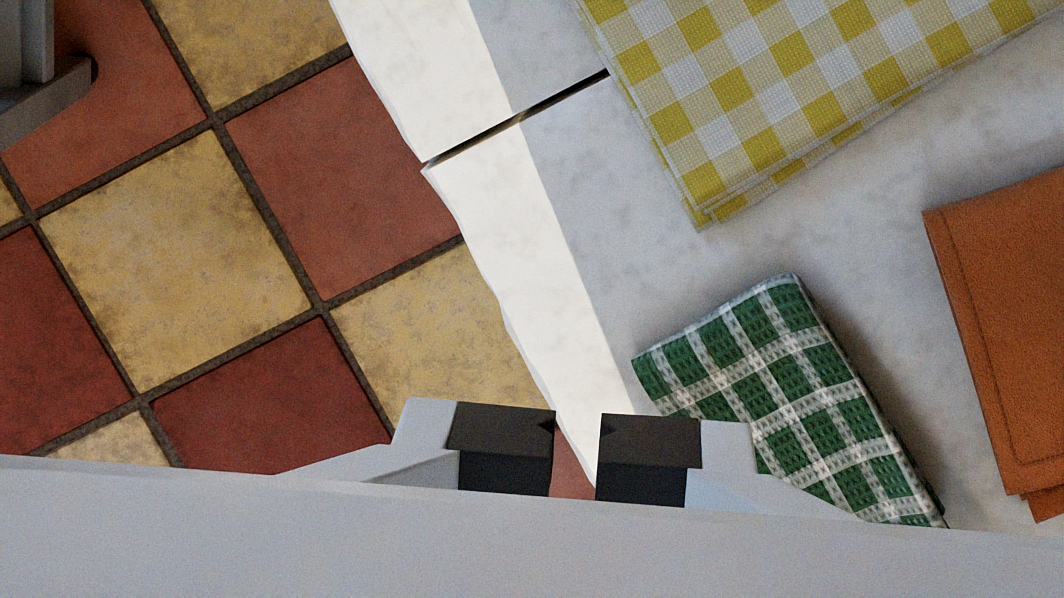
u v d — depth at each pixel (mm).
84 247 1502
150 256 1501
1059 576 144
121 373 1530
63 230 1500
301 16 1449
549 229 681
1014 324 664
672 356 672
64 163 1487
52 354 1526
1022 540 151
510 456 187
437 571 138
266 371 1520
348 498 149
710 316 675
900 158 668
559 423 704
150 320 1514
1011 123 663
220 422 1533
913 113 664
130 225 1496
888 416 691
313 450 1534
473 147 676
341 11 666
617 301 686
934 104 663
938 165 668
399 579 137
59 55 1443
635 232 680
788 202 674
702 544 145
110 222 1496
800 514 174
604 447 191
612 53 658
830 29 653
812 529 149
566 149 674
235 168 1482
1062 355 665
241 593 133
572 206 679
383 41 667
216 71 1463
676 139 664
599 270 684
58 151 1485
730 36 656
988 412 670
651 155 673
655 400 673
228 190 1485
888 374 688
